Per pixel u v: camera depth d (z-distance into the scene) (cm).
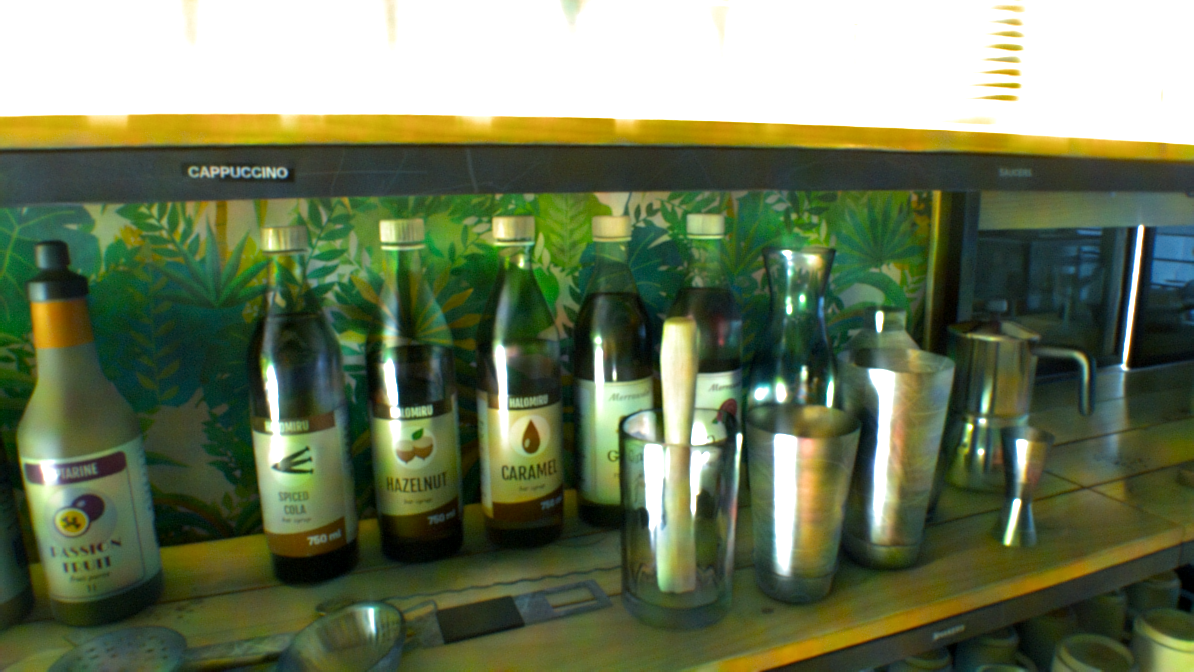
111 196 31.3
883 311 74.2
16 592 51.1
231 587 57.3
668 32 42.1
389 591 56.9
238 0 33.9
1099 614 73.4
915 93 50.4
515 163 37.2
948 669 64.6
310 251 65.1
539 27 38.5
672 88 42.5
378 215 66.6
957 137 46.6
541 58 38.8
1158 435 89.0
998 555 60.7
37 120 29.8
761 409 57.9
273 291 64.7
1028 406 72.9
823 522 52.4
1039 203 92.9
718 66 42.0
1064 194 94.2
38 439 48.1
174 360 62.9
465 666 47.7
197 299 62.6
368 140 34.7
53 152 30.2
